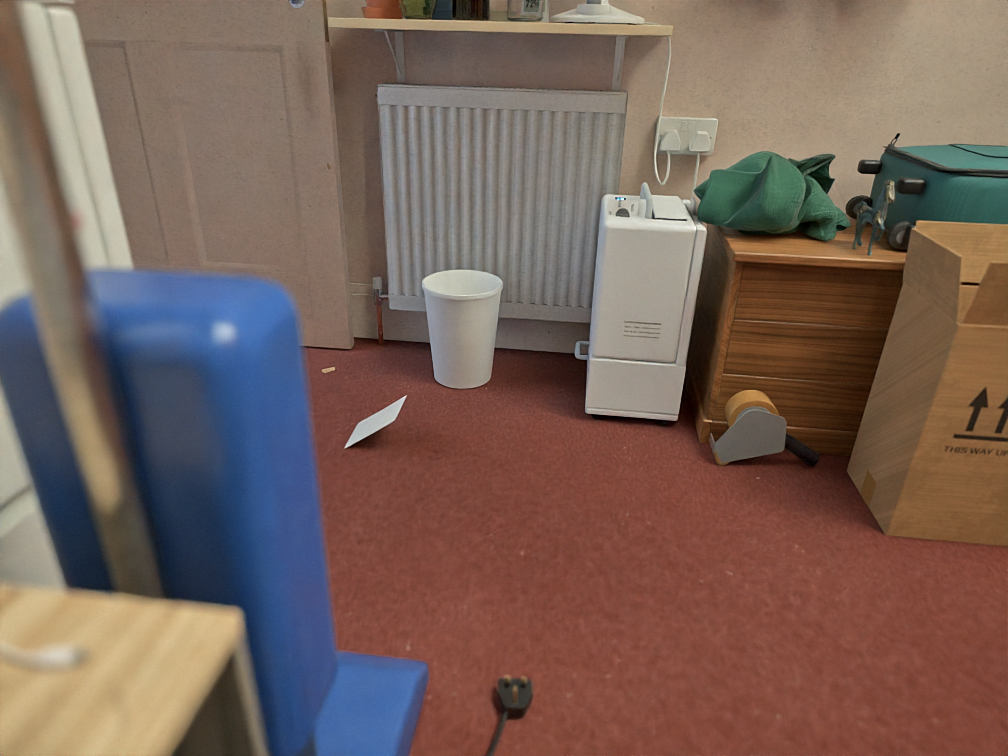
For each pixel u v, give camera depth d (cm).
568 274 182.7
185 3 162.1
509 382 183.4
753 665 101.7
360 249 197.4
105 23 166.1
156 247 192.1
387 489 138.9
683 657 102.7
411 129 171.2
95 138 81.7
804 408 151.0
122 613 42.8
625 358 156.6
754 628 108.1
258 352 47.9
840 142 168.8
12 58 35.9
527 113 166.3
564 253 180.0
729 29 161.1
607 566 120.1
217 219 186.4
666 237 143.0
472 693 96.2
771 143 170.9
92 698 37.4
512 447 154.3
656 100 169.9
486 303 168.6
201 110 173.9
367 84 177.0
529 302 187.5
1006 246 125.9
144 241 191.7
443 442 155.5
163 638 41.1
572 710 94.1
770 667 101.4
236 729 46.8
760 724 92.9
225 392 46.4
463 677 98.6
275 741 61.5
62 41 75.7
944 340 114.1
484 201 177.1
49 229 39.6
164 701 37.3
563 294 185.1
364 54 173.9
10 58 35.9
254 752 47.7
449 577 116.7
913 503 125.7
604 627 107.6
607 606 111.6
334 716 83.7
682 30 162.4
